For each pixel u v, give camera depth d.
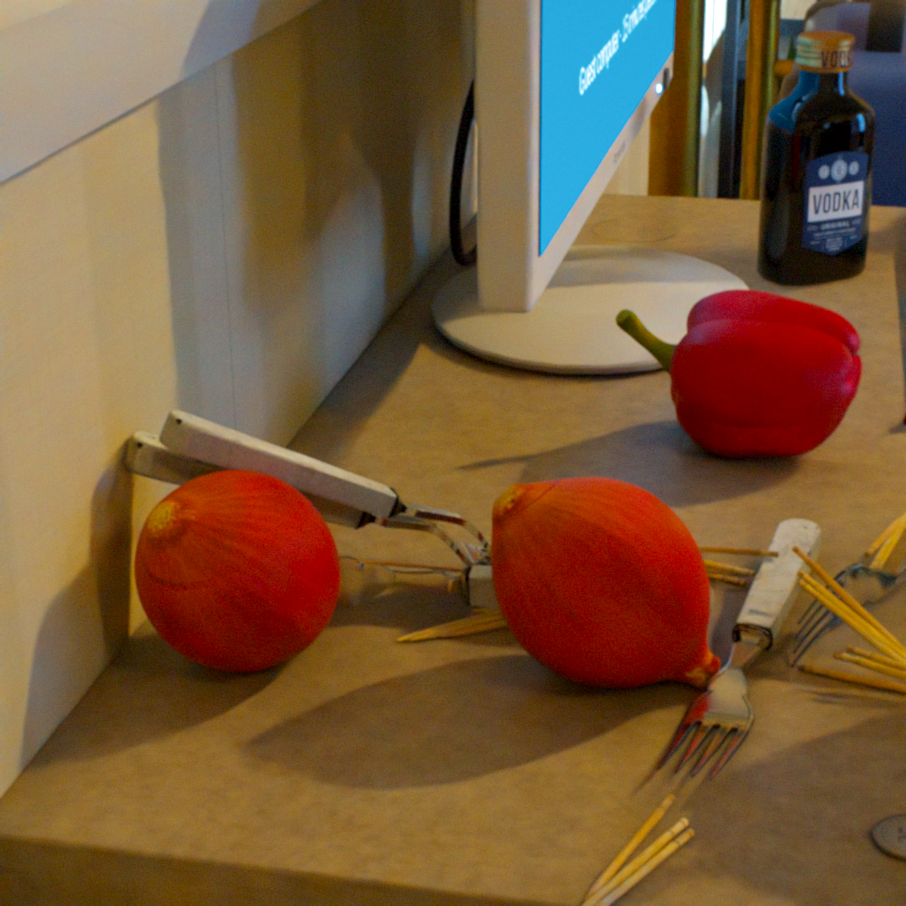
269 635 0.641
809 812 0.589
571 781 0.607
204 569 0.629
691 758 0.619
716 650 0.687
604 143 0.950
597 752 0.623
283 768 0.615
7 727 0.604
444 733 0.635
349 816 0.589
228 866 0.567
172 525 0.629
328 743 0.630
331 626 0.707
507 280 0.786
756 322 0.826
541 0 0.752
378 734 0.635
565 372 0.951
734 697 0.645
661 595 0.625
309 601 0.646
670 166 1.381
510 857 0.568
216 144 0.752
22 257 0.588
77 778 0.611
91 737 0.634
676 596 0.628
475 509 0.804
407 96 1.047
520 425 0.893
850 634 0.697
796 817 0.587
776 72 2.283
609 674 0.637
